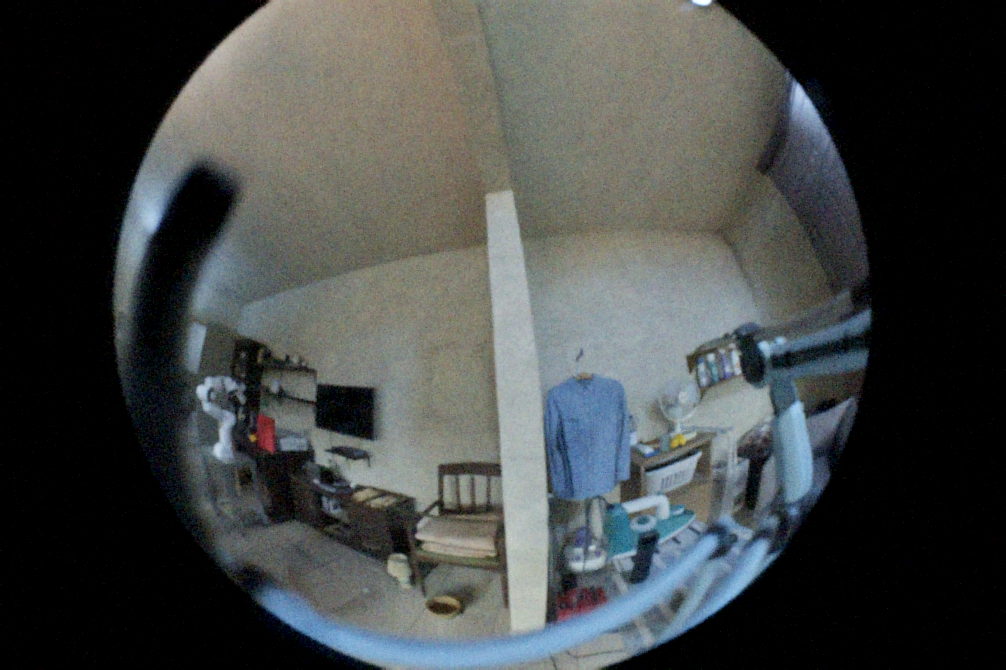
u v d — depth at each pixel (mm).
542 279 1947
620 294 1770
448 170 1405
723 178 1163
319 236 1791
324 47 395
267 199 1205
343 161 1168
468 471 1293
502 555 677
